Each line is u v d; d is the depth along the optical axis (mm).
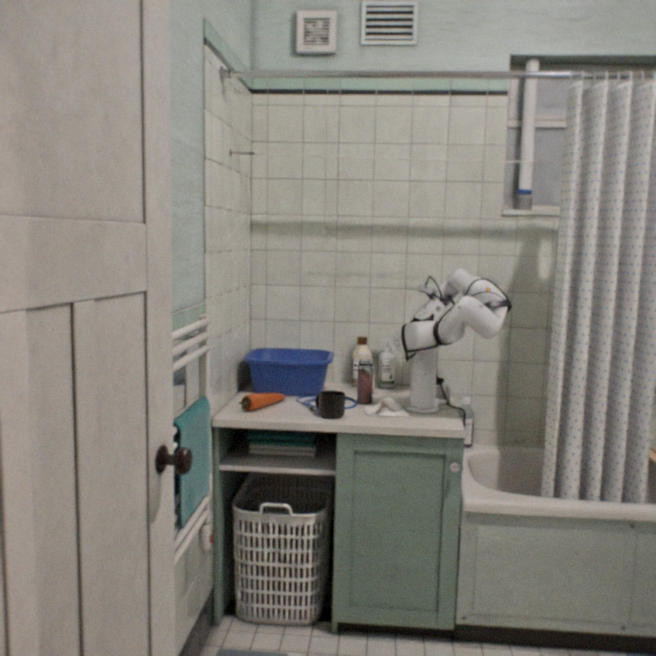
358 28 2863
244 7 2757
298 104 2916
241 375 2903
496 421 3031
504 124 2859
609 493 2447
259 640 2464
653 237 2323
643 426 2384
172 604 1426
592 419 2424
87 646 1092
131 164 1171
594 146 2268
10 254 859
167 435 1359
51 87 937
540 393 2999
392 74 2330
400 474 2398
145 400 1269
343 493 2416
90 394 1064
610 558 2366
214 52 2288
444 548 2413
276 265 3017
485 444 3049
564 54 2812
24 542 916
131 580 1248
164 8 1254
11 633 898
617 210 2271
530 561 2391
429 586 2445
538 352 2975
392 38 2844
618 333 2403
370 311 3010
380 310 3006
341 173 2940
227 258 2576
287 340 3058
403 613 2459
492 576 2409
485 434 3043
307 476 2975
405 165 2914
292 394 2767
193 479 1881
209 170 2277
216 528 2494
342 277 3000
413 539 2426
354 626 2534
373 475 2407
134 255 1185
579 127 2383
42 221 921
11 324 868
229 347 2661
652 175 2341
